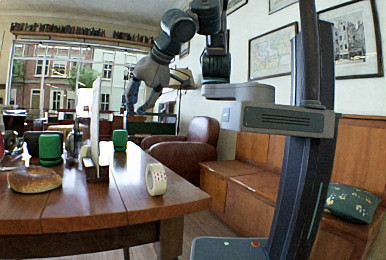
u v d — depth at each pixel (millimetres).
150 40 4798
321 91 515
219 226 1445
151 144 2430
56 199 241
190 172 1952
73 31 3824
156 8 3948
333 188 819
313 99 443
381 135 802
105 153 605
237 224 1322
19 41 3405
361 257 558
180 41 408
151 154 1794
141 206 266
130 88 474
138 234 309
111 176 384
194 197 317
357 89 959
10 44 3229
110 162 497
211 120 2111
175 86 3070
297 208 568
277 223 709
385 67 782
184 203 294
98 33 4127
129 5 3758
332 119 440
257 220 1140
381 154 798
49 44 3817
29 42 3544
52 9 3450
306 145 561
